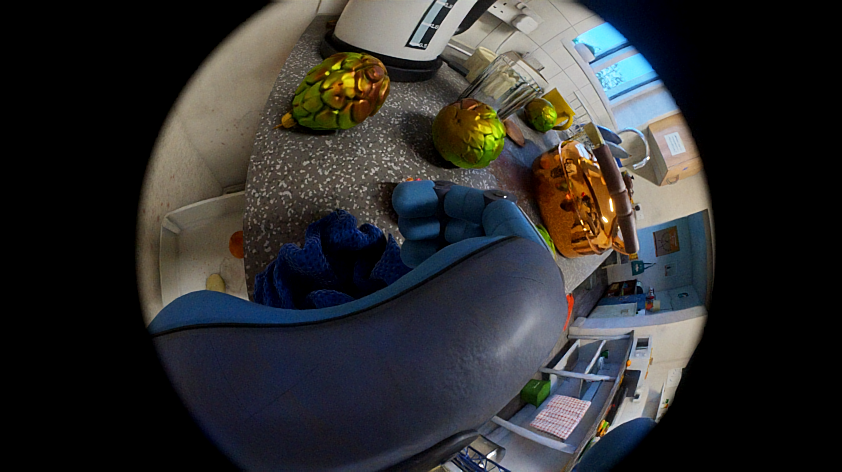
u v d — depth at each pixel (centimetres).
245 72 19.5
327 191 13.8
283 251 10.0
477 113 13.2
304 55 13.5
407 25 11.2
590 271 35.1
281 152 12.3
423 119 19.4
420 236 8.9
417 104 19.5
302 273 11.2
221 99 21.4
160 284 14.7
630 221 14.5
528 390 134.1
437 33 13.1
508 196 6.7
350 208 14.5
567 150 21.0
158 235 15.0
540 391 124.5
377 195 15.6
